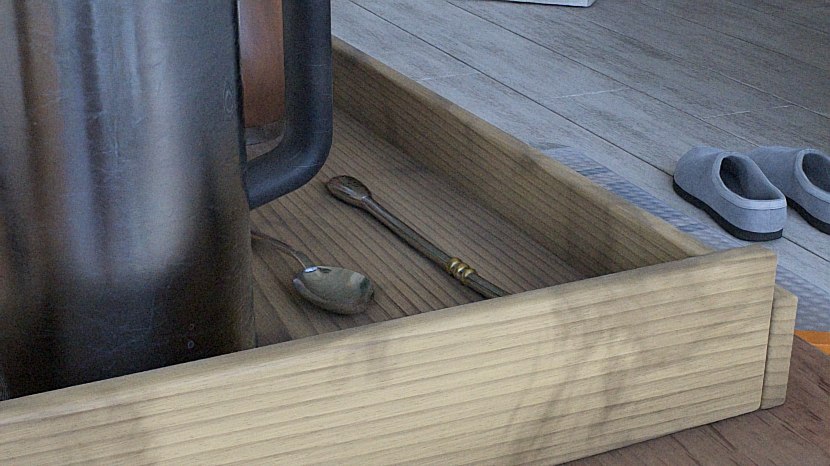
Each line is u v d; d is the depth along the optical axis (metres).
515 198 0.580
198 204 0.376
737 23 2.855
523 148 0.577
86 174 0.355
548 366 0.397
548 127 2.155
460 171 0.626
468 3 3.034
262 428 0.359
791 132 2.134
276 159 0.435
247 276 0.409
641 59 2.565
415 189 0.631
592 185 0.533
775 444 0.427
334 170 0.656
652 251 0.490
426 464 0.389
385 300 0.514
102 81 0.347
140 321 0.376
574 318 0.395
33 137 0.351
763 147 1.910
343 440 0.372
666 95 2.332
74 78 0.345
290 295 0.518
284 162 0.433
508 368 0.390
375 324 0.373
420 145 0.662
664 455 0.421
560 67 2.507
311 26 0.417
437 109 0.637
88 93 0.347
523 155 0.569
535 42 2.694
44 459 0.333
